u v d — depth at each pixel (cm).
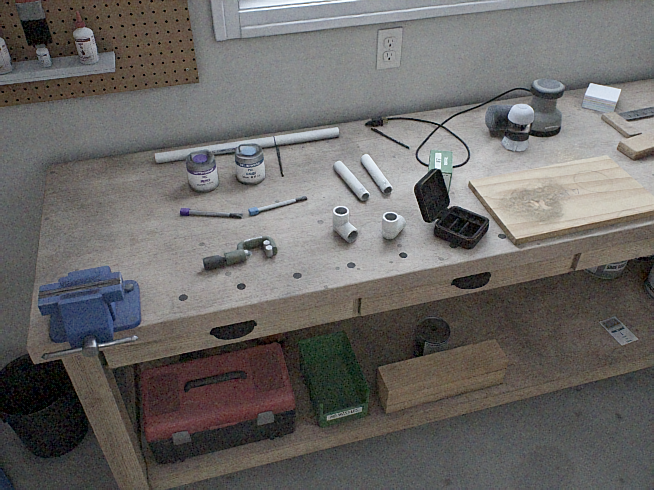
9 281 186.3
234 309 125.3
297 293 127.8
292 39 161.8
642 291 219.4
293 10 155.8
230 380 169.0
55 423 187.3
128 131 165.8
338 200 151.7
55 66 142.6
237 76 164.2
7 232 175.4
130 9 144.0
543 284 222.0
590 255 155.3
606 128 177.2
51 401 209.6
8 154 160.9
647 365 203.8
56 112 157.2
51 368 200.8
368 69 173.4
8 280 185.9
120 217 146.7
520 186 152.8
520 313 211.5
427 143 171.3
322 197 152.6
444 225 143.6
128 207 149.7
